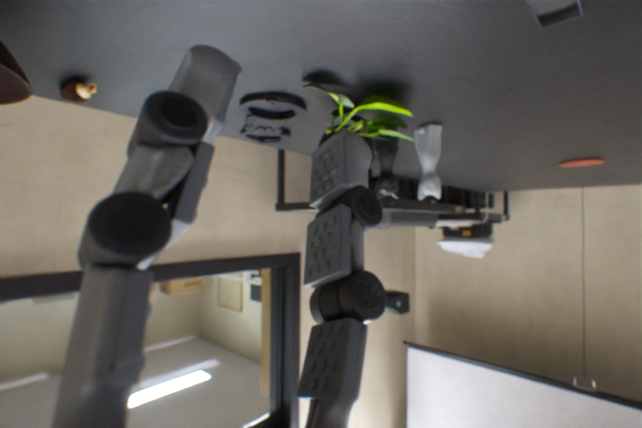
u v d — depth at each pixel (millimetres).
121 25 258
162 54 303
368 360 2237
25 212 958
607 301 1969
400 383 2557
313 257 95
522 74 339
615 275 1947
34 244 972
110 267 56
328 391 75
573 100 410
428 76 345
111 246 55
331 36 272
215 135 81
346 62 316
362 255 91
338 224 91
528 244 2236
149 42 283
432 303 2664
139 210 59
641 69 326
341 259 86
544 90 379
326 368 79
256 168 1559
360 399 2168
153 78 354
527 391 1879
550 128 532
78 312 55
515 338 2279
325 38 275
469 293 2480
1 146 921
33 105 971
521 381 1898
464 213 1716
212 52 83
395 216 1473
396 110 386
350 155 102
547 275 2164
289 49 293
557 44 281
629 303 1906
